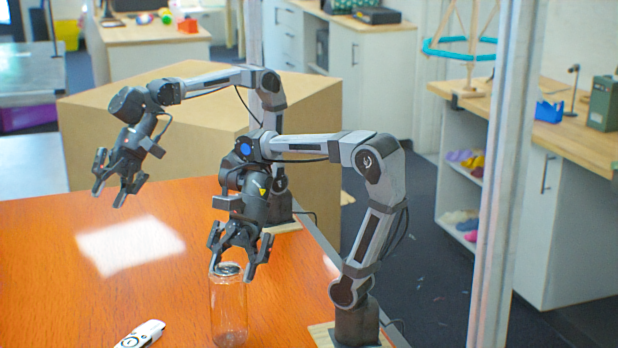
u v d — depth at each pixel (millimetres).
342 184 4435
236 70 1667
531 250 2907
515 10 806
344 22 4857
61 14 8562
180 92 1570
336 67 5125
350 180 4499
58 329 1433
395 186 1204
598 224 2837
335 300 1325
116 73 4161
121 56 4136
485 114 2967
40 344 1384
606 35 3120
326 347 1363
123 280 1618
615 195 2811
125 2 5065
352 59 4713
